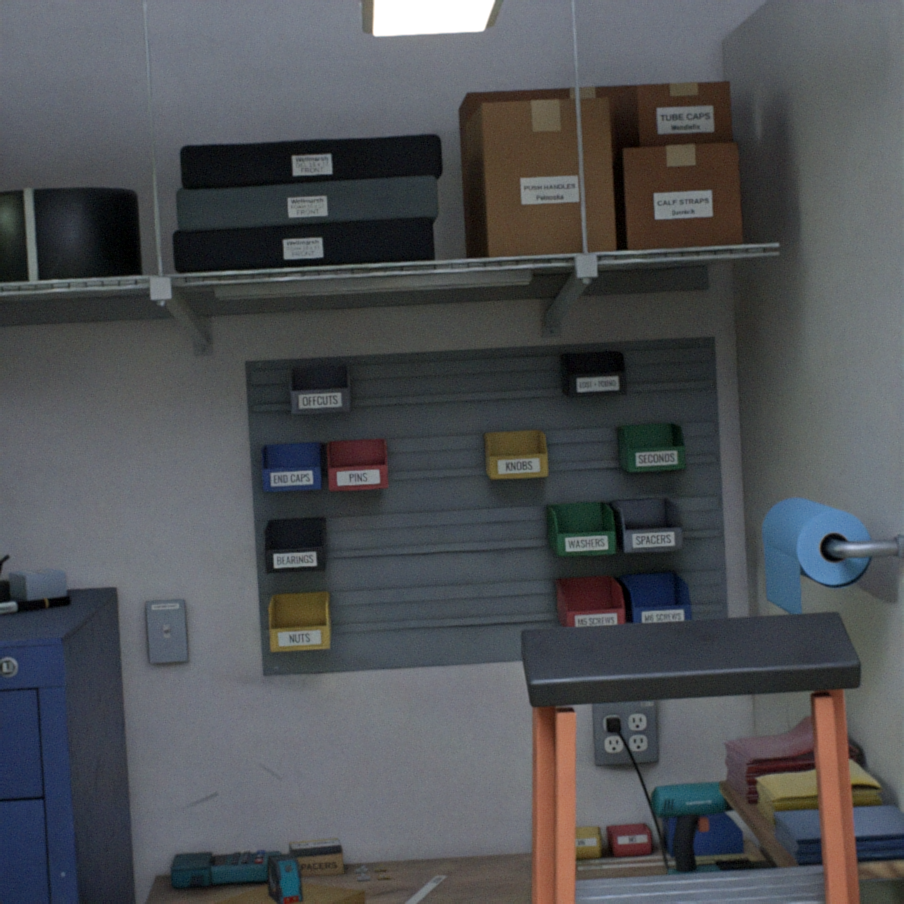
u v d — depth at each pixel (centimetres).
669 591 406.0
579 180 337.1
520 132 336.1
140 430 402.8
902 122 273.9
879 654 302.7
